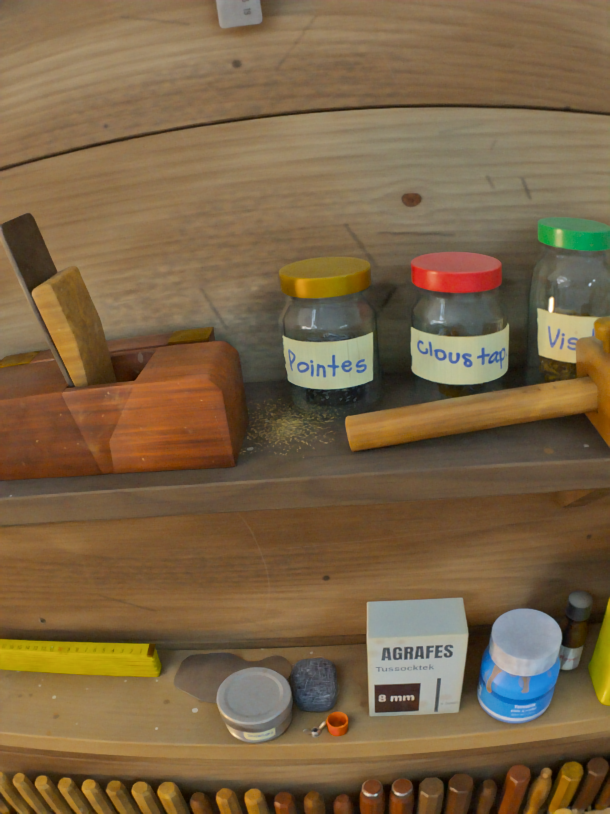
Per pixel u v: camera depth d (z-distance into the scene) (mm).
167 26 355
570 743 744
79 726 594
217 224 437
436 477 370
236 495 386
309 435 418
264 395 478
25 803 877
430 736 541
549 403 363
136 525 588
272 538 585
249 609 635
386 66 363
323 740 555
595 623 618
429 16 339
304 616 635
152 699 617
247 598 627
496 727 536
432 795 744
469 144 389
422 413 376
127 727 589
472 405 371
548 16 325
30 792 835
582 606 529
